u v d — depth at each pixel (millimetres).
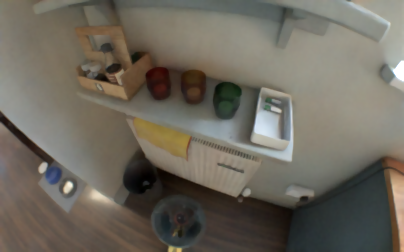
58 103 511
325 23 274
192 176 1056
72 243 891
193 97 451
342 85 372
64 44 453
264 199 1150
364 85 339
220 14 368
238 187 940
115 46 396
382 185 416
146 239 991
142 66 472
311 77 400
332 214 657
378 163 471
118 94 454
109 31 361
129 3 392
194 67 528
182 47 483
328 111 452
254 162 651
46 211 1000
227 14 362
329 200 732
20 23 278
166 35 466
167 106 453
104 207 1102
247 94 492
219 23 388
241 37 397
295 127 558
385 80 296
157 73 551
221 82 523
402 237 257
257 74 464
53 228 928
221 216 1116
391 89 301
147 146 959
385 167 414
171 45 490
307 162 677
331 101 423
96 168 814
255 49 408
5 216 874
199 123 419
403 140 373
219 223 1085
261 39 381
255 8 314
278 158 365
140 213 1103
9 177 1115
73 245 883
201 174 967
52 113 495
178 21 418
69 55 491
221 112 426
